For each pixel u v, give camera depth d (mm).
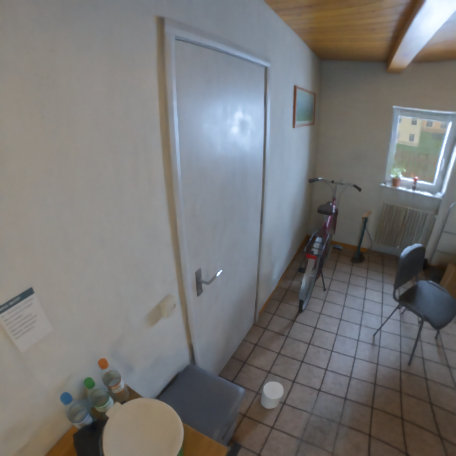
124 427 518
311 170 3039
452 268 2193
